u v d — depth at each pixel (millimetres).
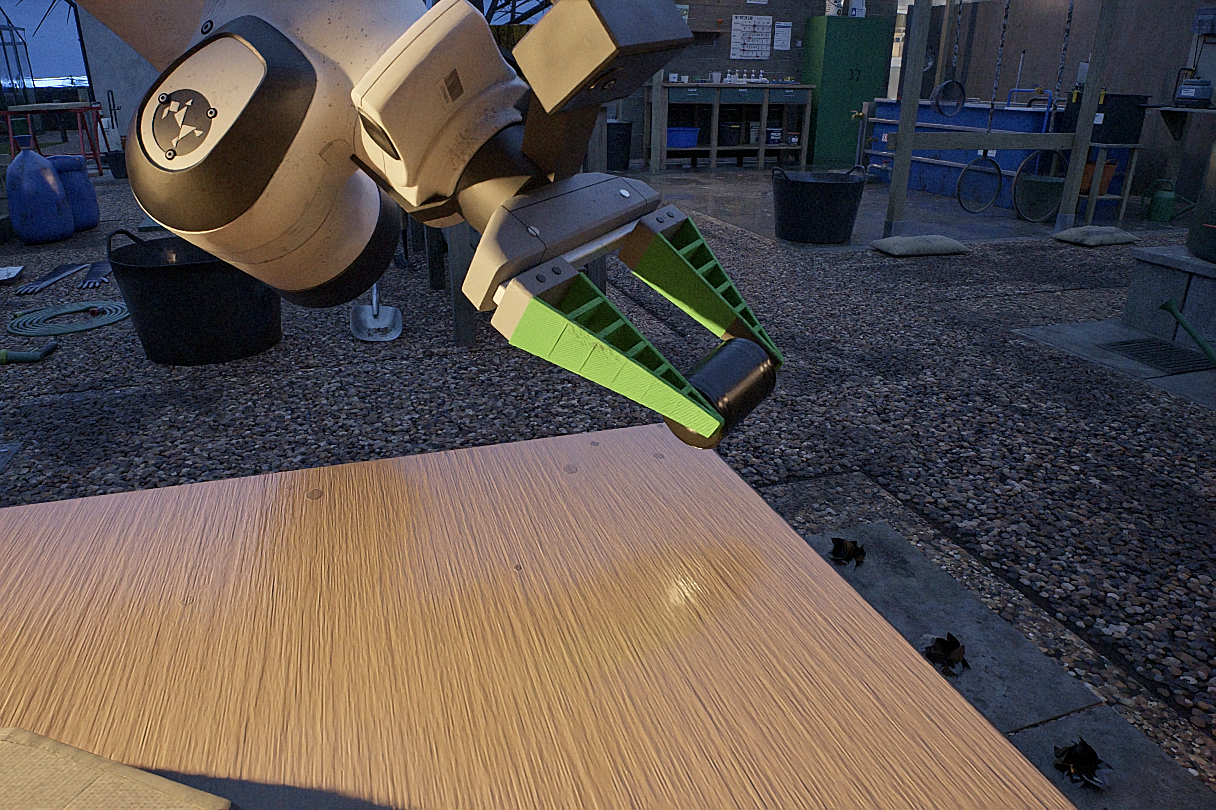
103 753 237
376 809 221
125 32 475
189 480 1895
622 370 338
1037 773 233
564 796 227
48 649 281
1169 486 1903
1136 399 2425
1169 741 1151
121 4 459
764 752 242
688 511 379
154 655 279
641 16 318
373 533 358
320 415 2264
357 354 2764
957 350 2857
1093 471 1977
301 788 228
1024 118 5900
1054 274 4027
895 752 242
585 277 350
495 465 422
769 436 2151
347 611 305
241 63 358
